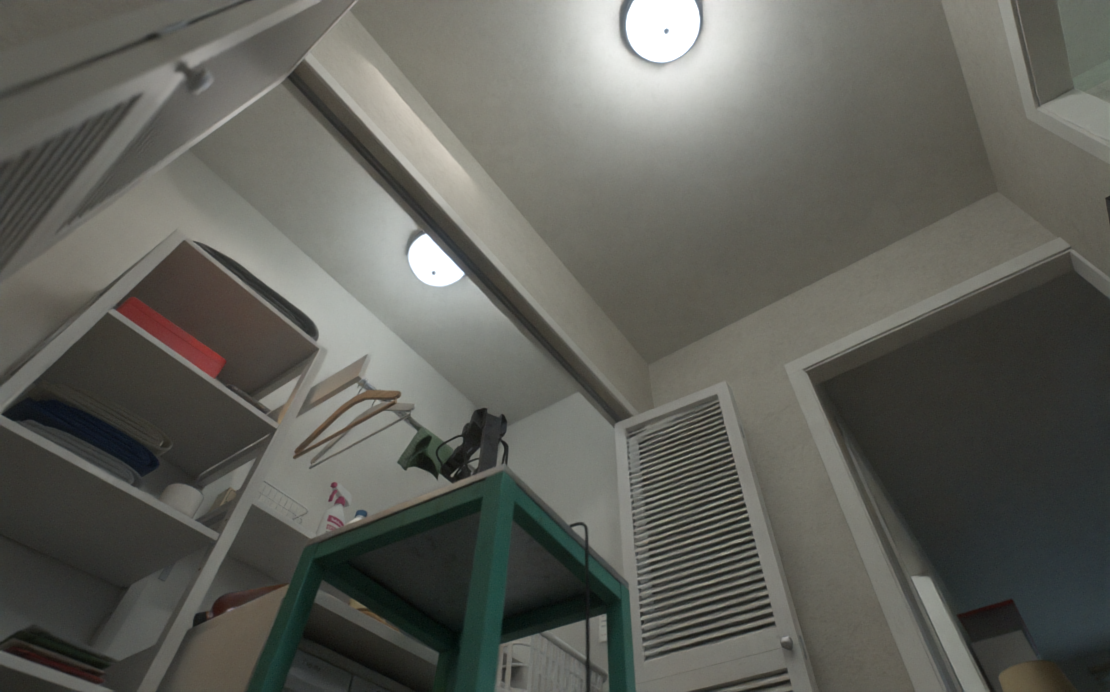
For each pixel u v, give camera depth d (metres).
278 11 0.902
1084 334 3.096
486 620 0.828
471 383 3.226
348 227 2.662
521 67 2.274
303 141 2.428
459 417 3.145
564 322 2.467
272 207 2.598
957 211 2.659
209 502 1.840
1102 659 5.254
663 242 2.733
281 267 2.572
